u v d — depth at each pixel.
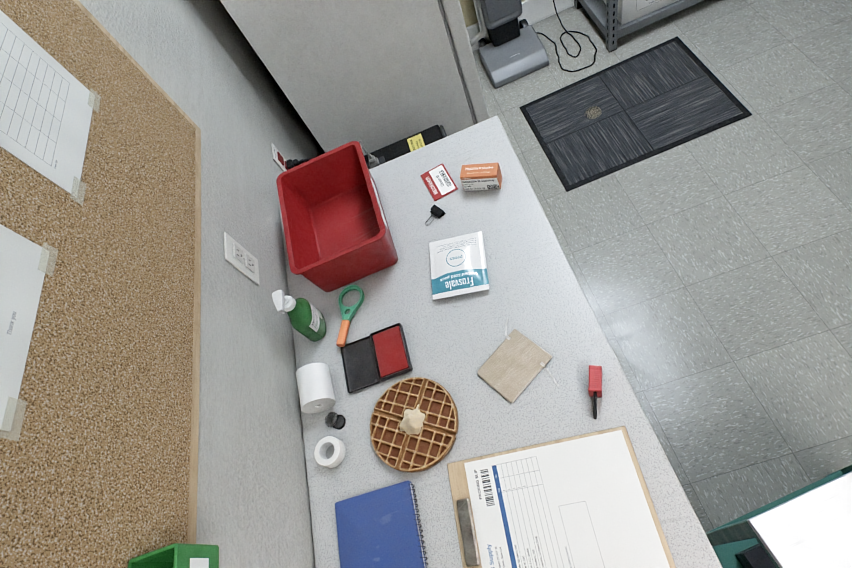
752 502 1.507
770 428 1.581
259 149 1.418
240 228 1.123
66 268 0.614
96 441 0.566
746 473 1.544
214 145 1.157
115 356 0.634
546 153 2.348
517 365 0.964
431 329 1.064
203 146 1.104
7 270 0.540
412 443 0.947
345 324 1.111
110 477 0.566
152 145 0.889
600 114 2.360
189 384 0.745
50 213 0.623
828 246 1.791
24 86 0.660
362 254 1.097
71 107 0.729
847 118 2.000
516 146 2.427
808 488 1.379
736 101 2.180
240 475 0.805
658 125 2.237
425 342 1.053
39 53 0.710
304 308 1.077
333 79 1.592
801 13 2.306
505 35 2.641
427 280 1.126
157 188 0.853
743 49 2.305
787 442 1.552
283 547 0.845
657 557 0.766
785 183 1.946
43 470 0.499
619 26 2.463
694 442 1.621
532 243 1.093
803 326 1.692
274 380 1.016
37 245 0.587
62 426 0.534
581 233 2.098
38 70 0.695
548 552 0.809
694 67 2.331
